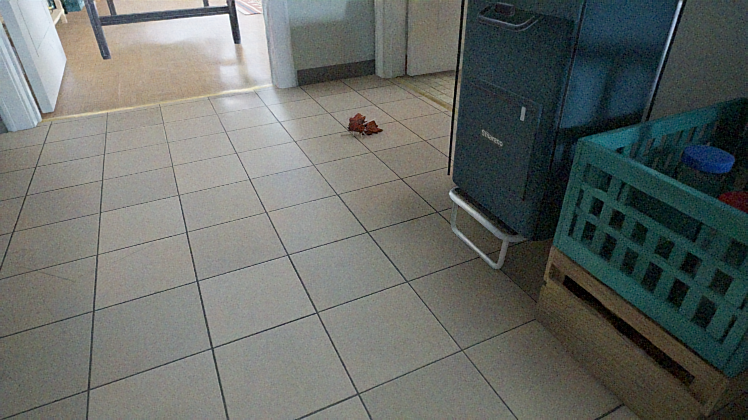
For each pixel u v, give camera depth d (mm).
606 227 657
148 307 902
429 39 2094
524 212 874
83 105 1919
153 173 1384
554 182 812
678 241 561
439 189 1273
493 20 775
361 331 841
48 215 1195
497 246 1050
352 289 937
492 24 776
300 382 750
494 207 958
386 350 803
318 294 926
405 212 1177
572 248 726
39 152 1529
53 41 2291
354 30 2080
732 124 812
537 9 709
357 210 1189
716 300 535
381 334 834
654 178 568
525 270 977
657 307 609
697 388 593
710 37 855
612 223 797
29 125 1703
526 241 1064
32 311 897
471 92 922
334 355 796
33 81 1758
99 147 1553
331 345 815
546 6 692
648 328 631
